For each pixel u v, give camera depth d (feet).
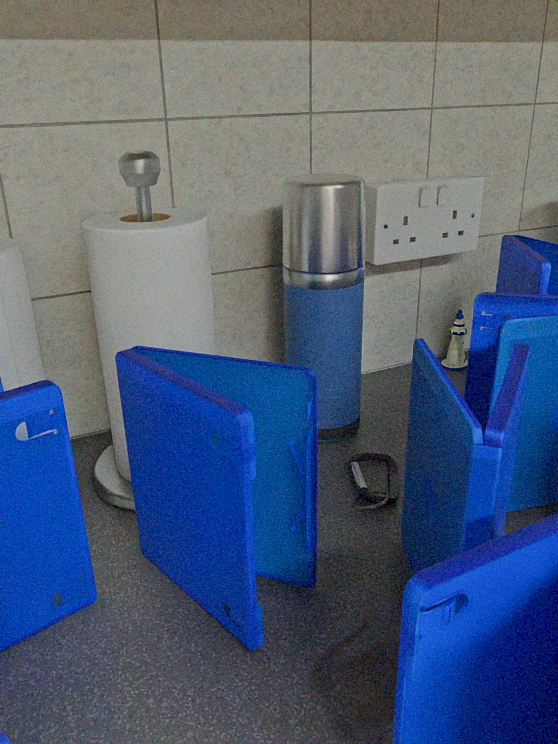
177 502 1.394
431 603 0.774
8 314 1.580
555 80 2.524
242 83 2.013
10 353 1.602
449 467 1.189
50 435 1.284
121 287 1.608
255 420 1.397
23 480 1.274
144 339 1.657
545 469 1.733
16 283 1.592
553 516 0.830
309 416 1.344
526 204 2.689
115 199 1.975
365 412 2.326
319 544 1.657
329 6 2.043
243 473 1.160
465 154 2.468
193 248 1.632
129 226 1.587
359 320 2.021
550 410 1.657
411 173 2.395
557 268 2.256
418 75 2.263
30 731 1.189
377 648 1.345
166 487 1.413
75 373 2.118
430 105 2.326
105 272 1.611
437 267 2.606
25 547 1.321
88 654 1.349
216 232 2.152
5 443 1.226
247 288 2.275
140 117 1.921
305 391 1.324
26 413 1.237
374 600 1.471
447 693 0.865
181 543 1.439
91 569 1.449
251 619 1.300
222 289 2.236
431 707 0.858
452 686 0.865
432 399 1.295
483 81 2.386
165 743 1.160
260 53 2.004
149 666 1.317
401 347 2.676
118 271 1.592
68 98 1.822
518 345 1.371
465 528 1.115
